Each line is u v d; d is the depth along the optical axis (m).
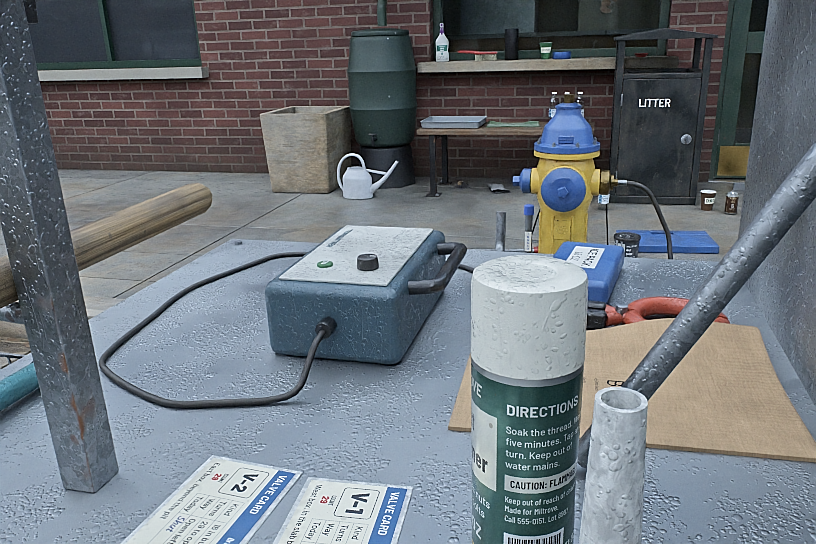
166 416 0.628
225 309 0.874
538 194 2.737
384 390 0.661
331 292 0.695
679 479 0.517
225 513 0.494
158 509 0.501
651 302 0.797
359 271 0.729
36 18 0.556
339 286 0.698
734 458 0.540
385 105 4.726
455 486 0.517
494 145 5.111
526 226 2.987
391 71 4.656
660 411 0.602
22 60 0.434
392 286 0.692
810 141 0.664
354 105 4.825
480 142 5.130
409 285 0.716
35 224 0.452
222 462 0.554
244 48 5.361
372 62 4.644
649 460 0.541
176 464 0.556
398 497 0.505
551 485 0.385
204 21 5.372
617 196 4.300
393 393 0.655
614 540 0.247
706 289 0.456
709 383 0.644
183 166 5.846
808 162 0.415
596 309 0.775
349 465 0.547
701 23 4.502
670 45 4.591
